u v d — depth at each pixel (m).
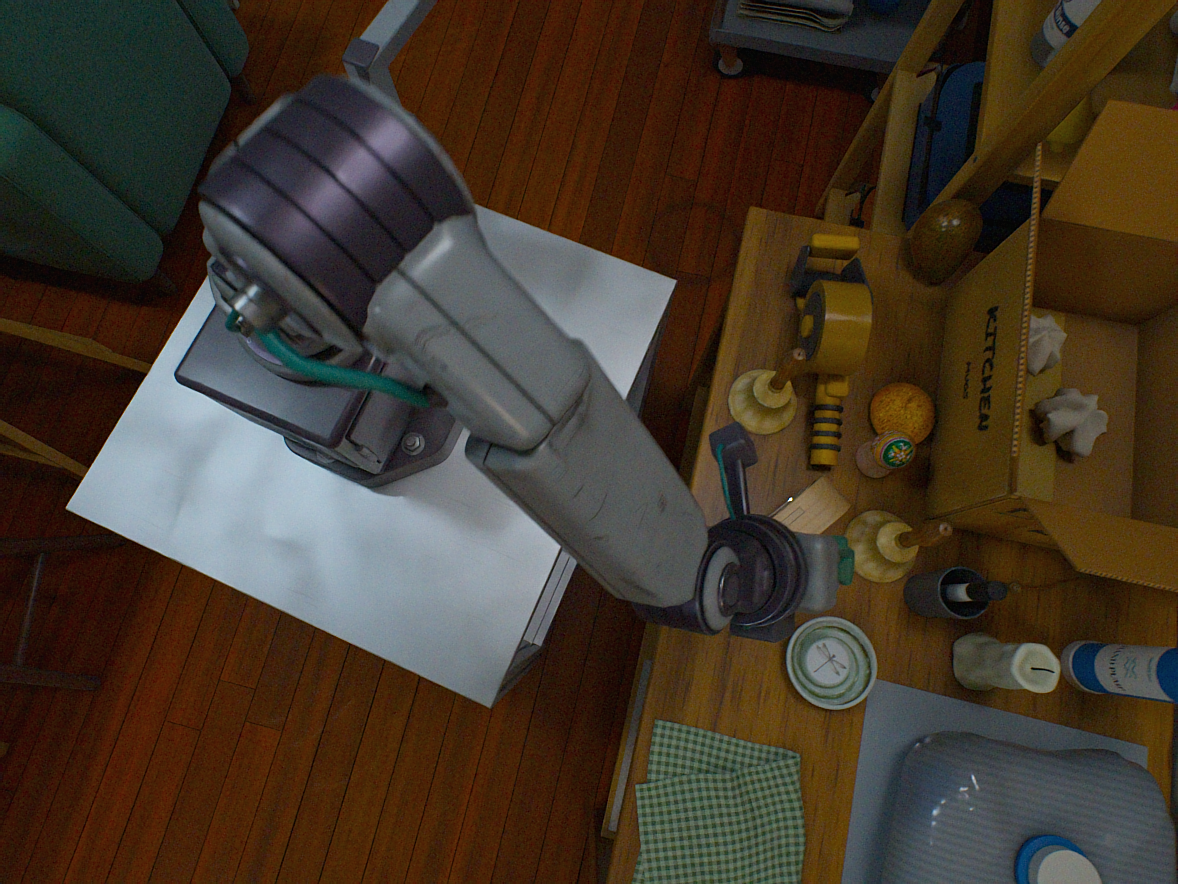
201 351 0.624
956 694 0.763
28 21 1.139
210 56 1.573
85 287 1.723
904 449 0.747
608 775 1.430
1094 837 0.646
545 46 1.872
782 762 0.738
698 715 0.763
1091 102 0.792
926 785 0.676
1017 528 0.745
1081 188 0.688
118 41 1.318
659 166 1.776
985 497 0.684
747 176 1.764
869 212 1.500
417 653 0.764
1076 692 0.761
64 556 1.561
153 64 1.408
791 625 0.458
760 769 0.742
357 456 0.669
